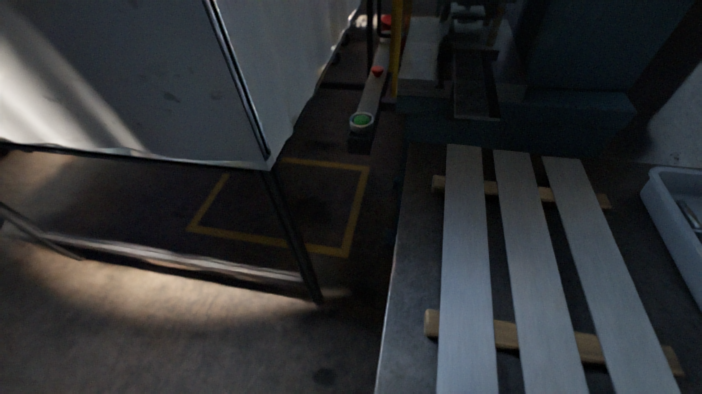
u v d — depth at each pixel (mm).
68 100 494
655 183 348
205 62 388
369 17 1513
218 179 1657
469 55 653
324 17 699
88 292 1255
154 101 448
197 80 411
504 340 269
